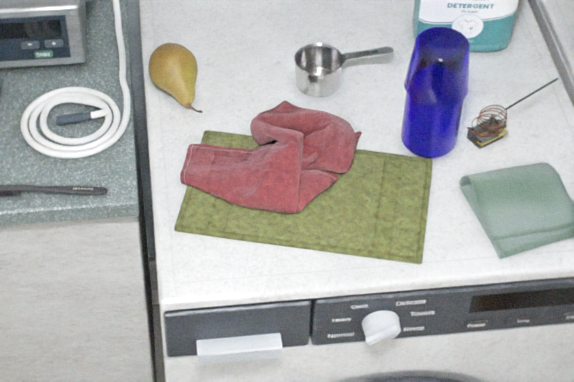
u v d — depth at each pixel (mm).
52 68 2134
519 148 1905
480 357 1872
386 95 1985
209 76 2007
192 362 1788
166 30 2088
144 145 2616
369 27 2107
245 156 1867
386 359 1844
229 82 1998
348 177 1847
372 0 2160
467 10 1997
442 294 1738
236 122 1932
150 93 1975
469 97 1986
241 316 1717
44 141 1990
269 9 2135
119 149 1996
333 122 1839
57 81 2110
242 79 2004
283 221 1781
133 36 2399
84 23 2153
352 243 1754
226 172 1822
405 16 2131
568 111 1968
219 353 1731
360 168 1861
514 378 1926
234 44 2066
